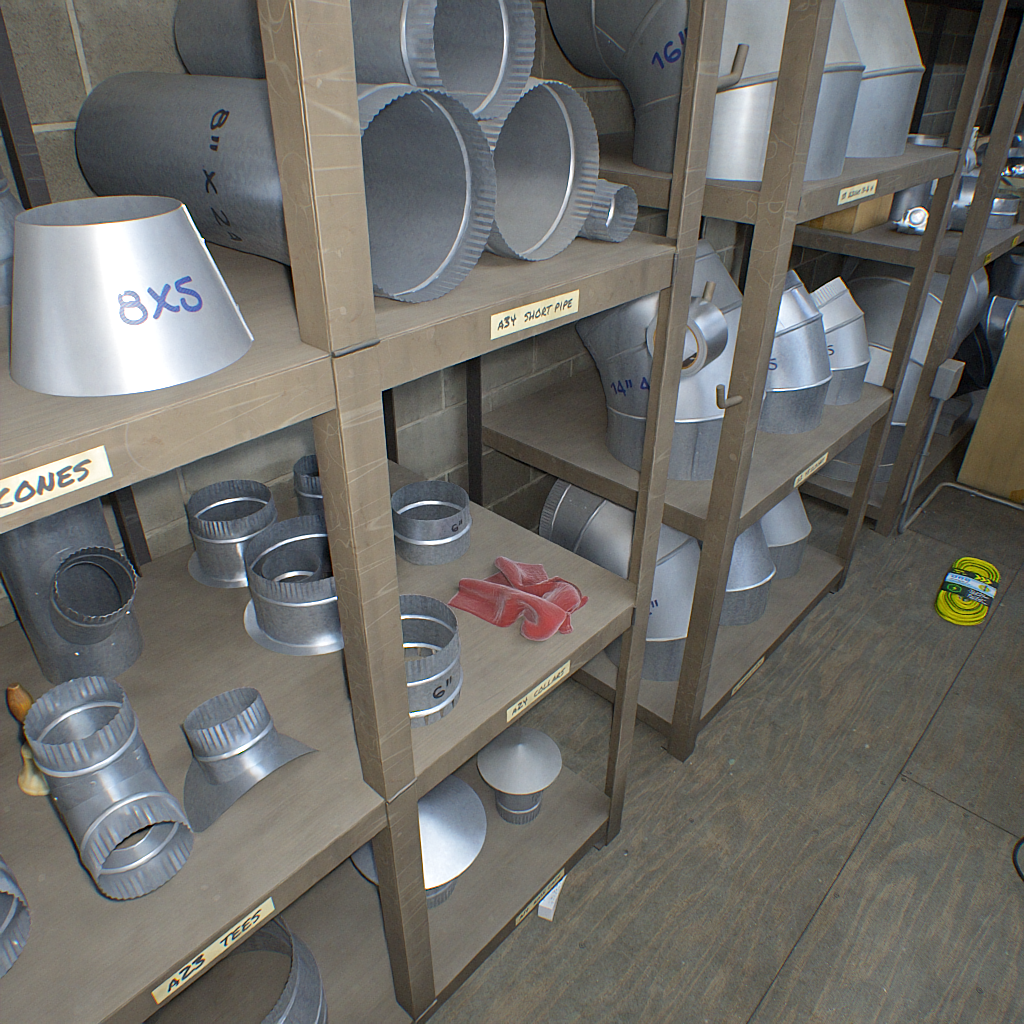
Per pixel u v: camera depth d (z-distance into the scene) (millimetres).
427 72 749
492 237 909
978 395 3686
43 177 1088
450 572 1429
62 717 845
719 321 1158
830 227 2594
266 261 956
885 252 2443
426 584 1397
